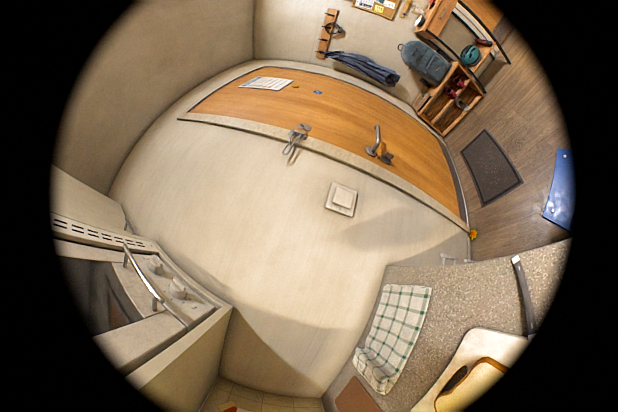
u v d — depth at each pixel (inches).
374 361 3.82
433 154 25.51
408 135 25.09
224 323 5.81
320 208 13.70
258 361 5.16
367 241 13.09
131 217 6.74
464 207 21.11
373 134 21.05
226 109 18.06
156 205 9.34
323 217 13.37
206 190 12.04
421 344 2.56
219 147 14.52
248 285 9.38
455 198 20.98
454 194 21.48
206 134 15.08
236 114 17.69
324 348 7.28
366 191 15.58
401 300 7.02
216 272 9.09
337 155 16.28
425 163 22.06
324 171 15.60
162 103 14.27
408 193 16.58
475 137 17.55
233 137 15.52
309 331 8.23
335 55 30.38
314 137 17.72
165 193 10.36
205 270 8.81
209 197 11.84
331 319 9.11
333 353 6.95
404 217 15.19
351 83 31.57
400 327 5.14
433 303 4.31
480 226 14.30
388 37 17.81
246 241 11.06
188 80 18.16
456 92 17.02
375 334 6.47
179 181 11.53
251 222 11.87
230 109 18.15
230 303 8.09
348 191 14.68
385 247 13.11
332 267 11.49
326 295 10.23
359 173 16.49
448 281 4.24
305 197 13.89
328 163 16.19
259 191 13.25
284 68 31.06
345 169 16.30
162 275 4.74
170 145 13.10
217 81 24.04
